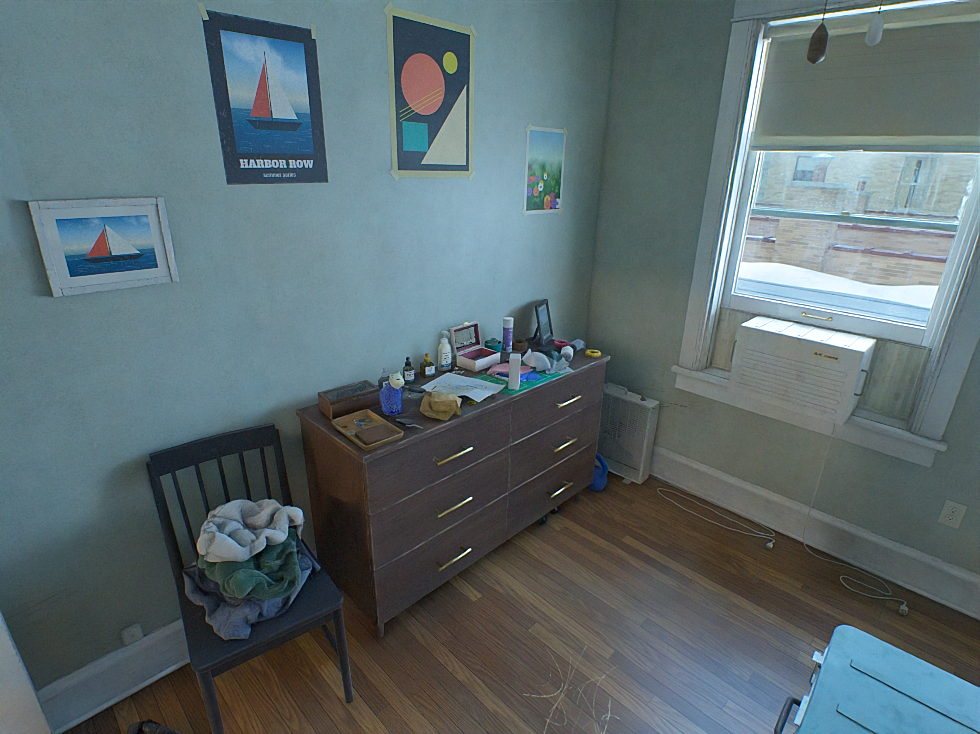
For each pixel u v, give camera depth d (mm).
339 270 1905
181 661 1855
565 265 2882
